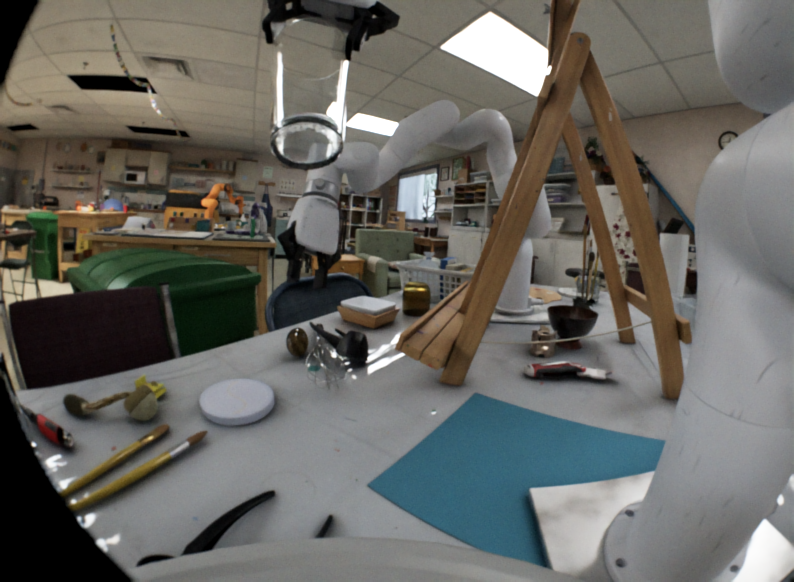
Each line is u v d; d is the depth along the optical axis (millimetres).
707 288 140
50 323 199
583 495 211
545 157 409
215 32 1615
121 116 2821
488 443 305
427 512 202
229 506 157
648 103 2532
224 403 283
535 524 189
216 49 1839
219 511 147
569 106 401
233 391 312
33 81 910
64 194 3150
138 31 1294
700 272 150
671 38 1531
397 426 327
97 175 3699
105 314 316
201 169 5054
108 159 3673
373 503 206
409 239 3710
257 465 217
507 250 421
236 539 127
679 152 2572
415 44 2013
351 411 345
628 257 2526
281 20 256
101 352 289
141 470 137
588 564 136
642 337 673
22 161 2079
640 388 426
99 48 1245
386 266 2794
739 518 81
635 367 507
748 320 113
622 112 2852
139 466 139
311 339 555
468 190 4836
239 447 234
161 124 3464
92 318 288
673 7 1253
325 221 562
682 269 992
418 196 6723
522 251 834
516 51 2026
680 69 1851
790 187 73
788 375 87
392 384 427
